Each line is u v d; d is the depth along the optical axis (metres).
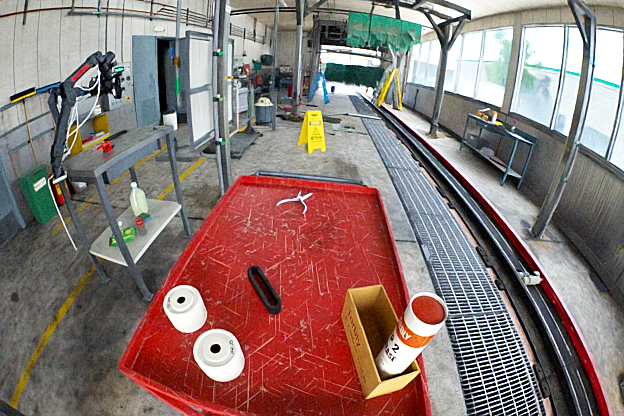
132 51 2.887
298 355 0.424
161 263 1.502
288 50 12.586
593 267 1.593
